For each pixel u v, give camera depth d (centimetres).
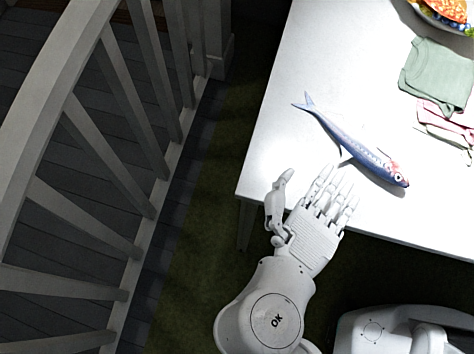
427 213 64.1
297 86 71.4
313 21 76.5
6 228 44.3
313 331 125.4
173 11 90.1
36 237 133.3
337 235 53.5
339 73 72.5
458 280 130.9
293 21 76.3
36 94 47.4
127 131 147.2
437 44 73.3
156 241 134.2
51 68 48.8
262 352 38.0
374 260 133.4
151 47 82.8
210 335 124.5
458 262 133.1
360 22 76.9
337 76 72.3
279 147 67.4
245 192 64.8
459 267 132.5
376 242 135.4
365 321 91.1
